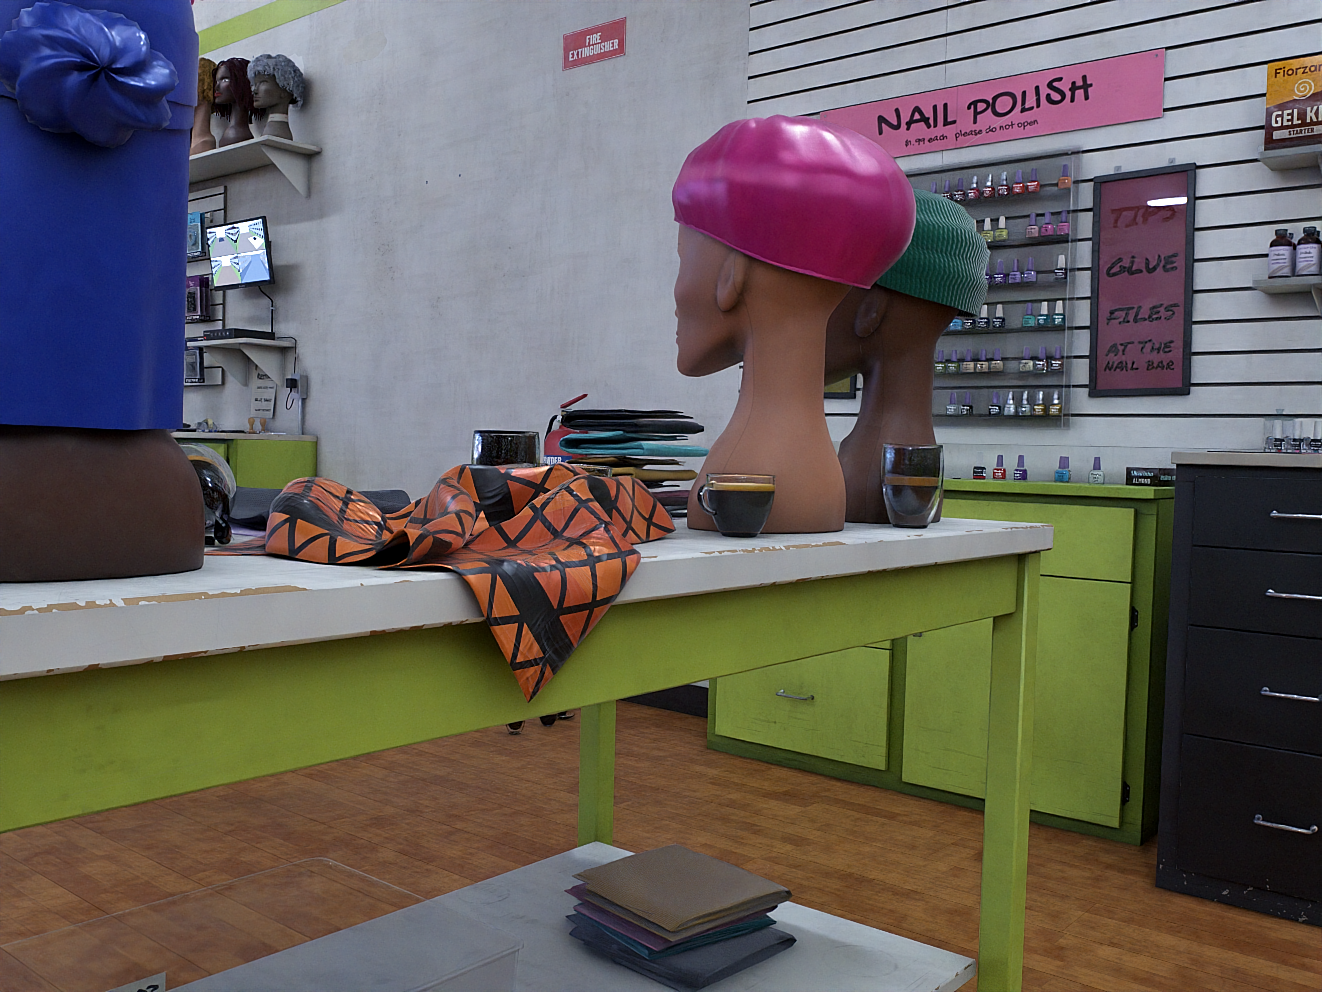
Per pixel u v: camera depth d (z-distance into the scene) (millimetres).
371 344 4979
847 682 3138
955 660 2939
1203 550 2333
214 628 547
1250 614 2280
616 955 1324
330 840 2572
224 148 5194
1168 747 2401
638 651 818
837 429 3537
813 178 1003
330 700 624
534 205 4344
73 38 506
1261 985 1968
